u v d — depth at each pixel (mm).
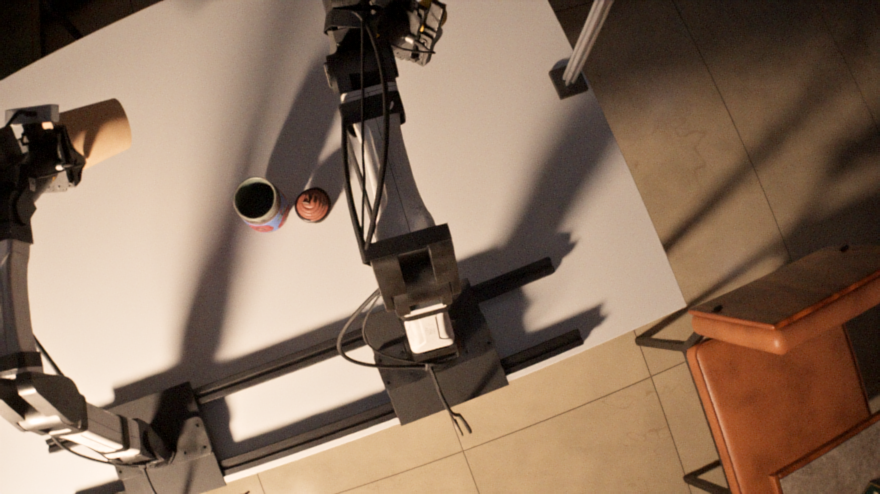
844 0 2246
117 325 1209
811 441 1486
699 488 1786
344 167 746
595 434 1950
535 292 1221
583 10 2217
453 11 1329
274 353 1200
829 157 2118
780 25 2216
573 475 1927
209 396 1155
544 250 1235
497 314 1213
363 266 1231
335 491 1920
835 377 1516
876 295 1144
